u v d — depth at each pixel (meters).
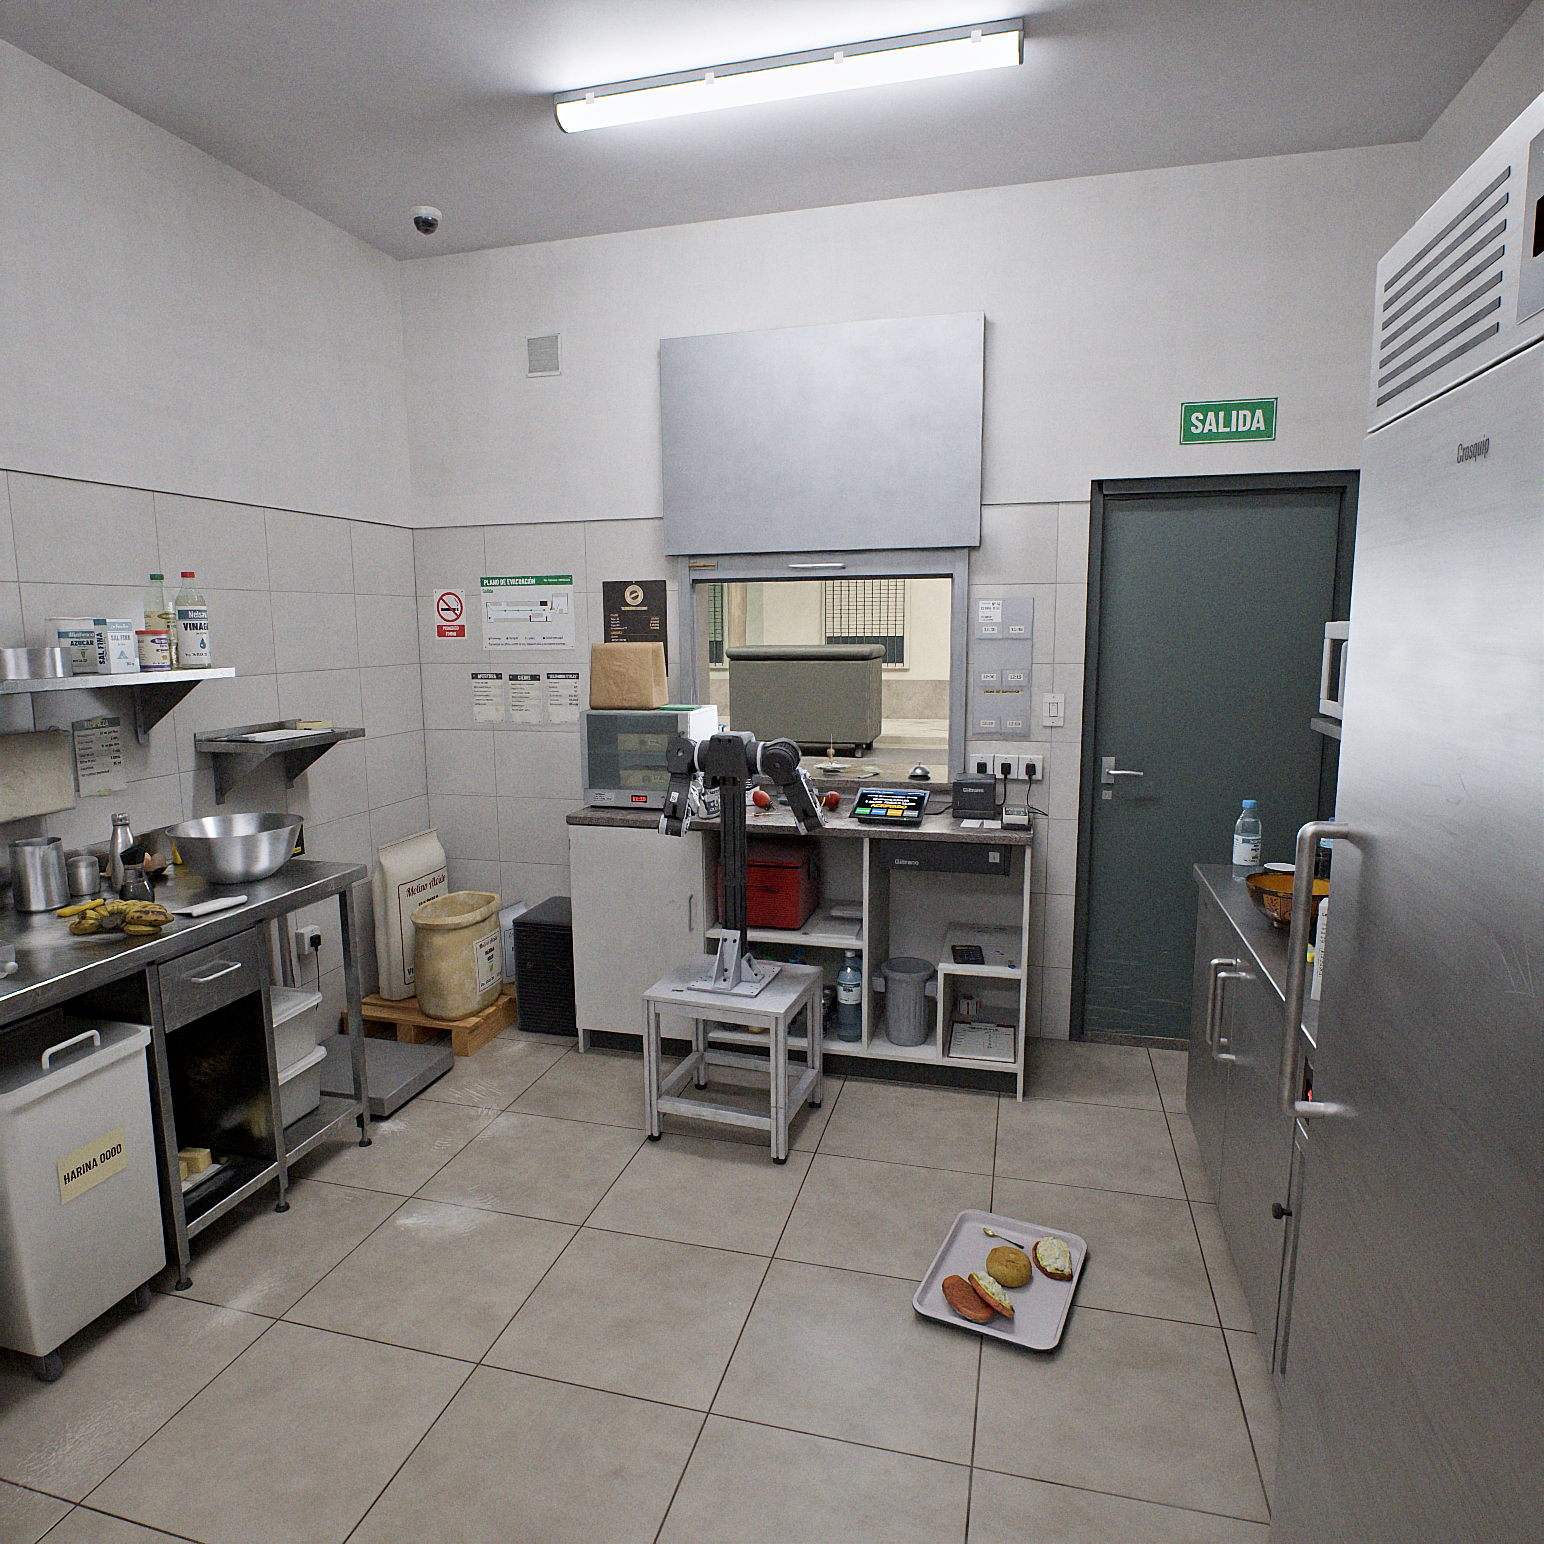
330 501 3.662
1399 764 1.078
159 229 2.894
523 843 4.251
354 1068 2.994
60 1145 2.023
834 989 3.664
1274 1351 1.860
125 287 2.793
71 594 2.682
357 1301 2.324
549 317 3.867
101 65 2.548
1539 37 2.286
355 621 3.838
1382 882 1.118
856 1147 3.003
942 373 3.449
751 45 2.526
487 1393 2.040
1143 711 3.592
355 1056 2.986
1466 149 2.690
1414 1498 0.954
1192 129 2.972
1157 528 3.490
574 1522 1.738
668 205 3.507
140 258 2.836
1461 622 0.930
